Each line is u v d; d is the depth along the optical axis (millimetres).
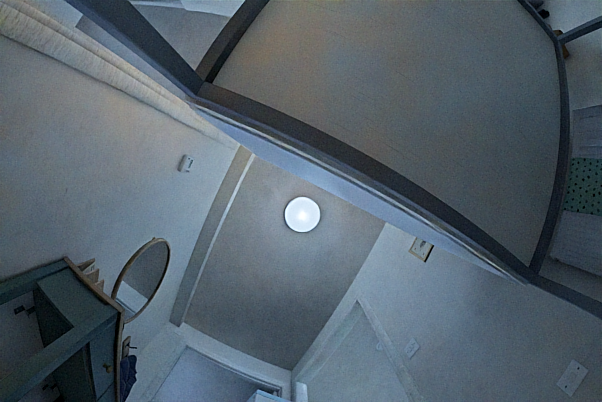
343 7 351
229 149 1638
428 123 373
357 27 356
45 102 247
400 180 352
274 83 369
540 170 376
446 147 376
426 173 381
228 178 1848
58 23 164
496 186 382
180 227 1409
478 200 385
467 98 366
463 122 371
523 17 325
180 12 1793
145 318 1330
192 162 1112
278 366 2136
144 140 692
